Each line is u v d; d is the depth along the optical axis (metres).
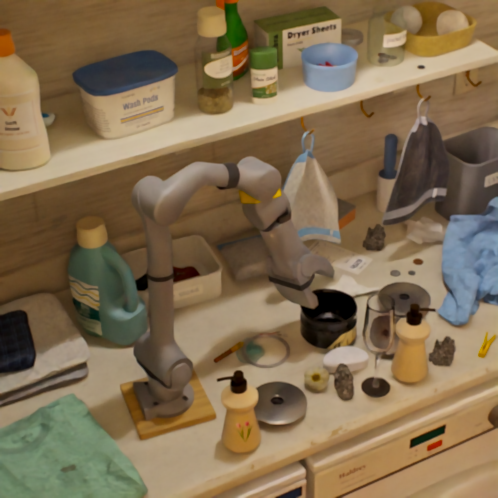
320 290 2.126
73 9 1.965
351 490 1.996
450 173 2.388
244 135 2.320
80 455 1.851
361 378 2.019
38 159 1.805
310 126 2.398
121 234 2.300
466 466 2.164
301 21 2.096
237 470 1.836
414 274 2.290
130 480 1.784
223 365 2.062
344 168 2.506
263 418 1.903
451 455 2.114
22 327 2.087
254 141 2.342
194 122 1.936
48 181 1.785
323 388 1.999
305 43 2.102
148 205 1.686
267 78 1.953
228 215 2.394
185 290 2.192
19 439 1.899
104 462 1.828
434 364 2.043
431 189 2.258
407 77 2.065
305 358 2.072
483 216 2.266
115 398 1.993
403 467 2.041
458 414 2.041
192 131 1.907
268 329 2.151
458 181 2.370
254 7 2.156
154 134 1.902
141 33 2.061
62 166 1.816
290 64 2.115
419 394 1.981
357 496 2.028
